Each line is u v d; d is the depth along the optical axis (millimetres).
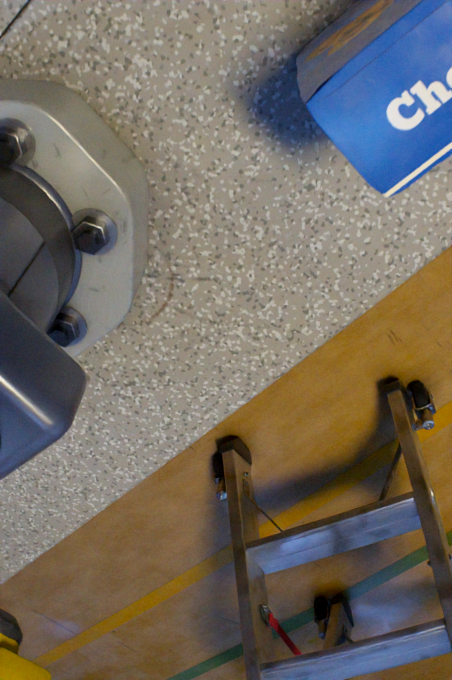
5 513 545
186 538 1864
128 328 442
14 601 2105
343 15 321
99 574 1984
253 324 432
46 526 548
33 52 354
